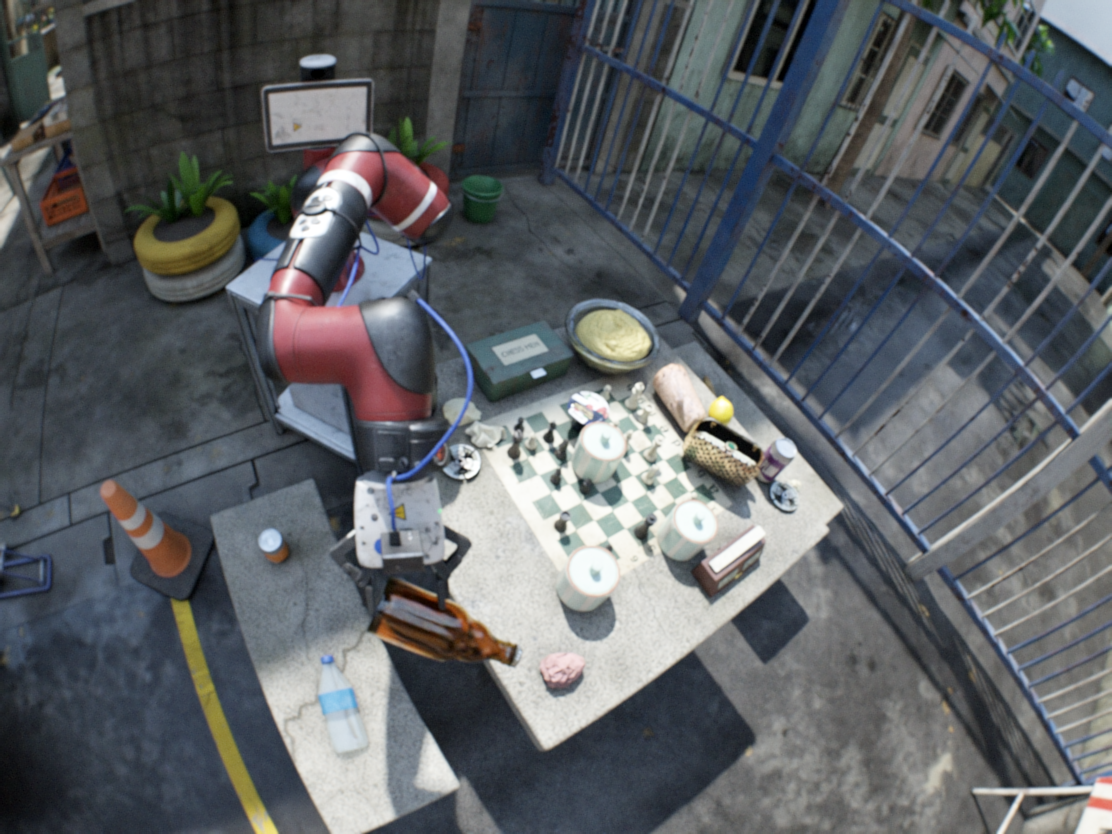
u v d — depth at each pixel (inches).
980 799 48.66
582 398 44.80
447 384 45.43
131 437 60.31
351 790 30.83
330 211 23.19
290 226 91.05
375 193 27.82
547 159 128.90
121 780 32.10
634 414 48.18
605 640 33.68
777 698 58.96
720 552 37.92
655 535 40.18
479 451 41.67
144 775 33.95
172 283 74.55
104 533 50.31
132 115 63.01
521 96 115.03
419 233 32.06
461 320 92.10
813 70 65.30
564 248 115.17
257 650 35.96
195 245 72.61
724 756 52.78
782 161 76.43
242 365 74.14
